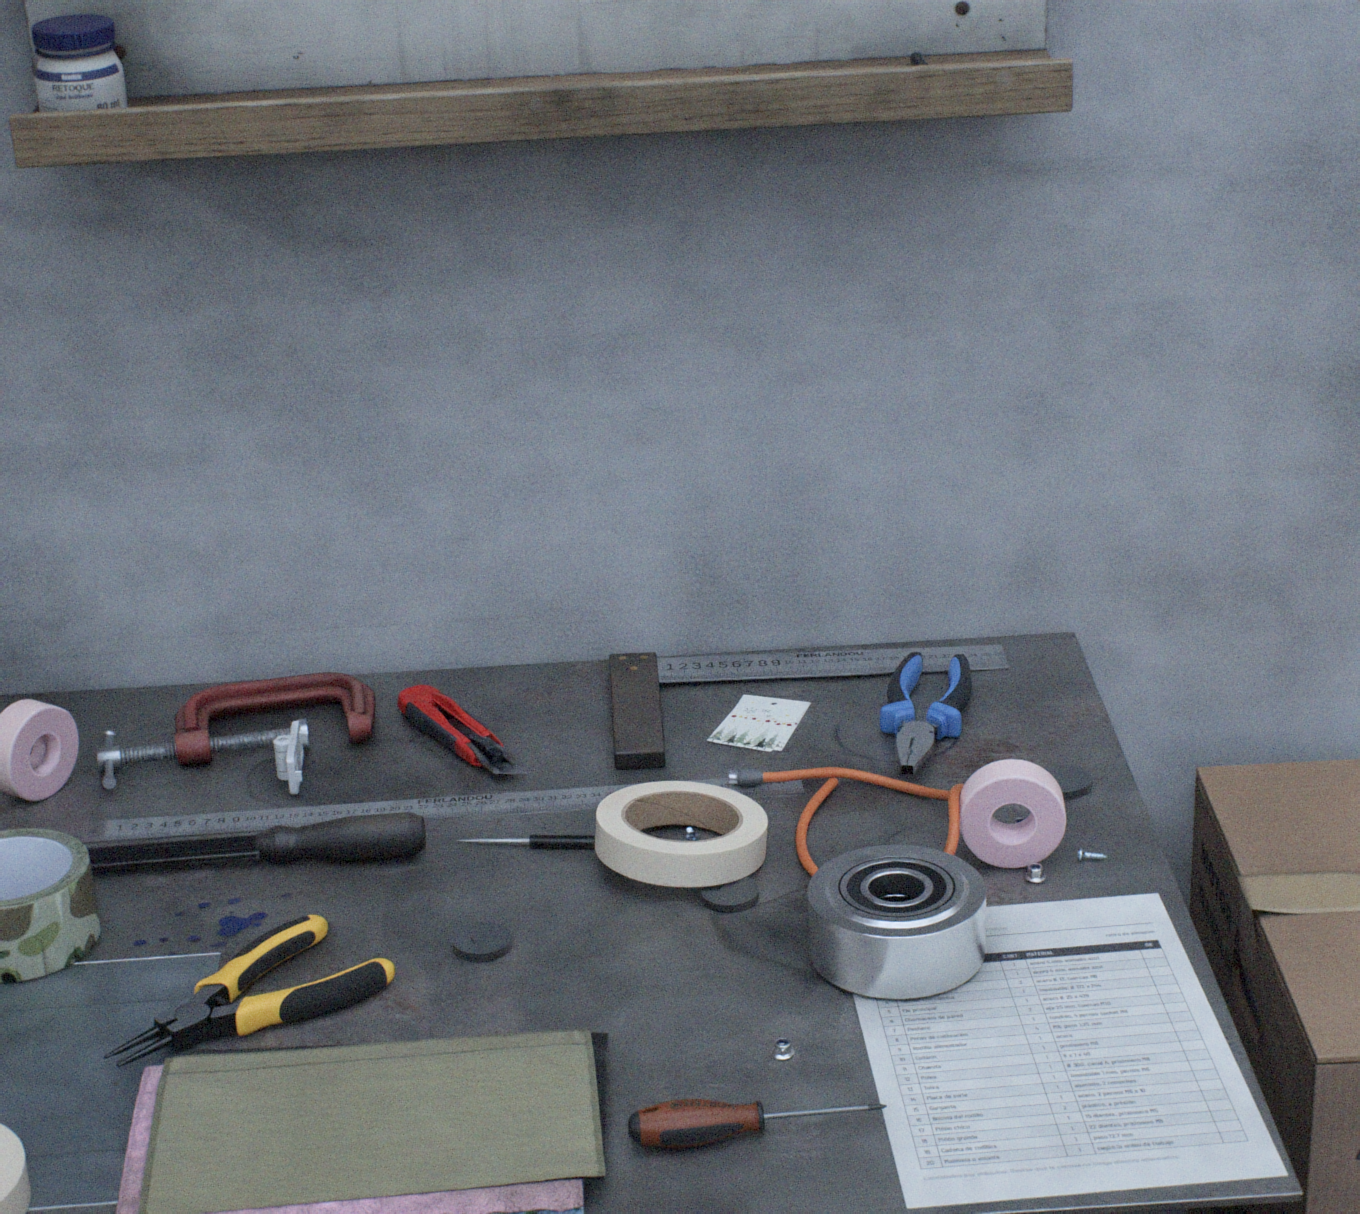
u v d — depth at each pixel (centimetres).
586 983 168.9
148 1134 153.8
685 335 200.5
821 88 179.8
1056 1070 158.5
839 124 194.2
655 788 184.8
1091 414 204.9
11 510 203.8
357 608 208.8
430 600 208.8
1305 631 213.8
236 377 200.2
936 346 201.9
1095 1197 147.9
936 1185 149.3
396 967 171.4
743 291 199.3
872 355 201.9
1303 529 209.9
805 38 188.3
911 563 209.5
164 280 196.7
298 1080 157.3
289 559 206.7
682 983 168.5
